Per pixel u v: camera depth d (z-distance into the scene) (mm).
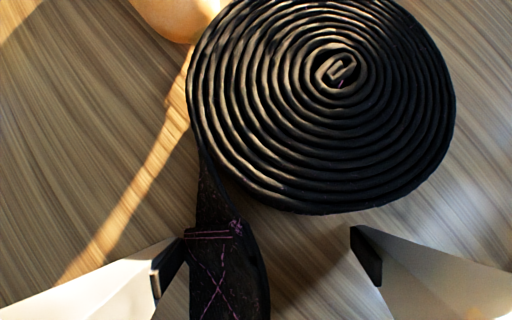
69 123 136
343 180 92
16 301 119
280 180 92
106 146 133
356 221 123
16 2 155
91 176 130
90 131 135
